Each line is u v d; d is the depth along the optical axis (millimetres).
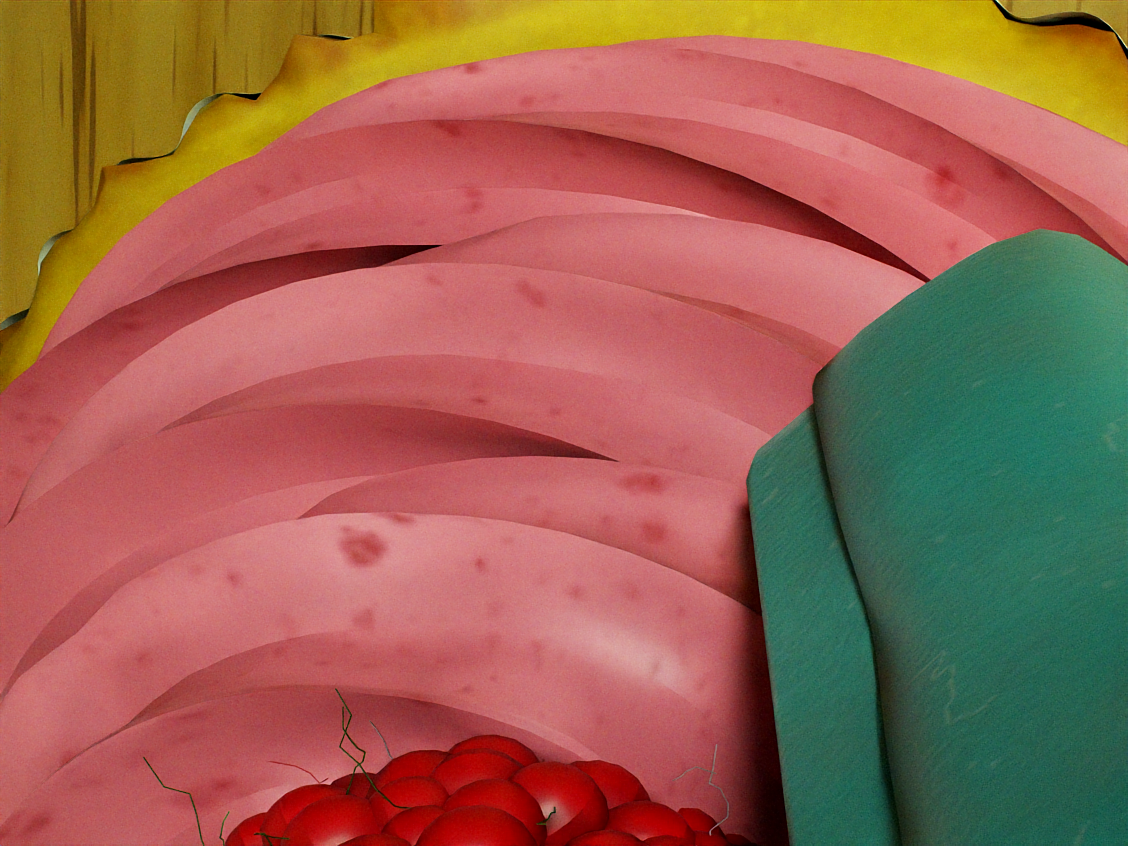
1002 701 51
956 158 97
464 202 101
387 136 101
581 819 74
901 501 63
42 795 82
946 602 57
